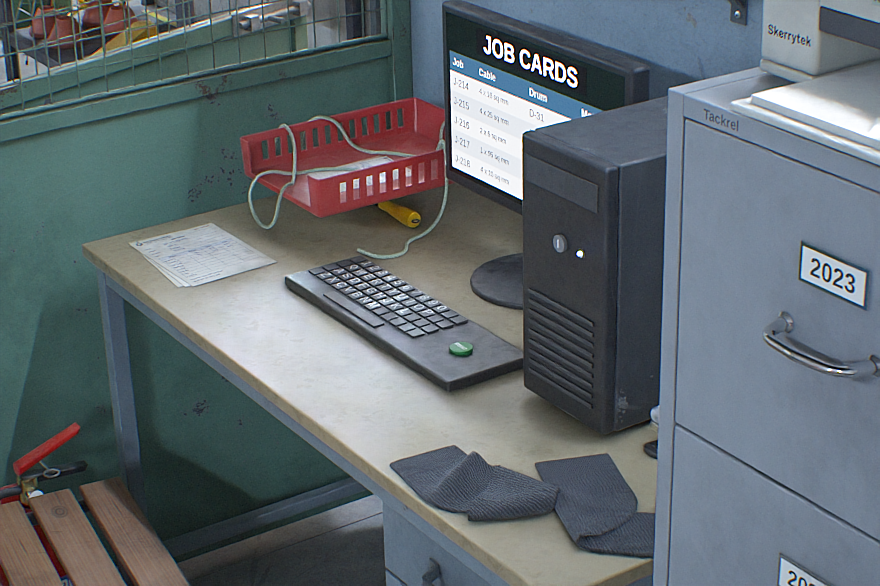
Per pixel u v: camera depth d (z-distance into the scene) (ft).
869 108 4.906
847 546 5.225
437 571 7.200
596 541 6.545
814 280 5.044
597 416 7.226
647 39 8.566
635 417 7.299
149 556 8.339
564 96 8.065
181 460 10.557
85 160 9.530
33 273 9.586
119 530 8.557
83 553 8.373
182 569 10.987
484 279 8.688
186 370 10.360
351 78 10.306
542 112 8.243
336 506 11.296
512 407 7.548
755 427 5.450
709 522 5.773
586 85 7.907
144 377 10.214
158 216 9.903
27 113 9.236
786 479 5.387
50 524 8.619
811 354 5.148
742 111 5.031
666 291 5.654
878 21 4.982
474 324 8.183
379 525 11.408
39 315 9.694
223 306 8.567
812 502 5.332
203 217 9.636
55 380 9.889
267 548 11.188
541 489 6.770
